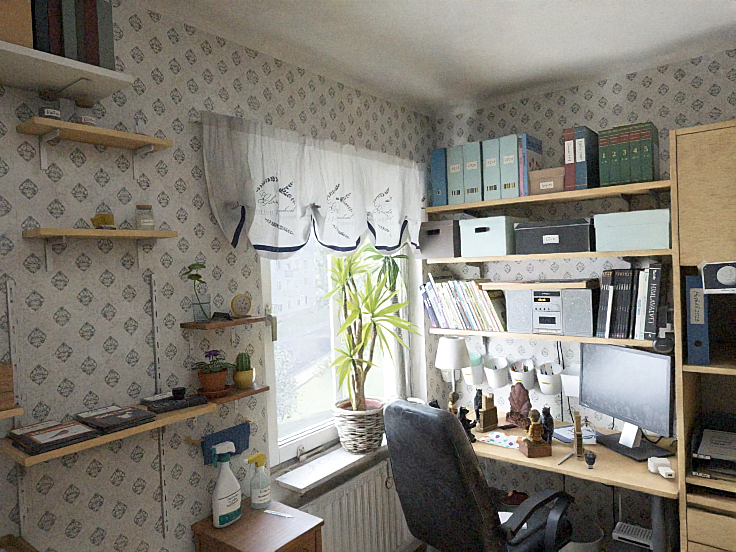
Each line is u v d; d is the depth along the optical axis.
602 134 2.261
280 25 1.896
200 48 1.794
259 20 1.851
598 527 2.415
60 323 1.422
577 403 2.629
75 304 1.454
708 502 1.761
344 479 2.355
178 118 1.721
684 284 1.885
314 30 1.948
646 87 2.374
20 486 1.327
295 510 1.775
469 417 2.763
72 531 1.436
